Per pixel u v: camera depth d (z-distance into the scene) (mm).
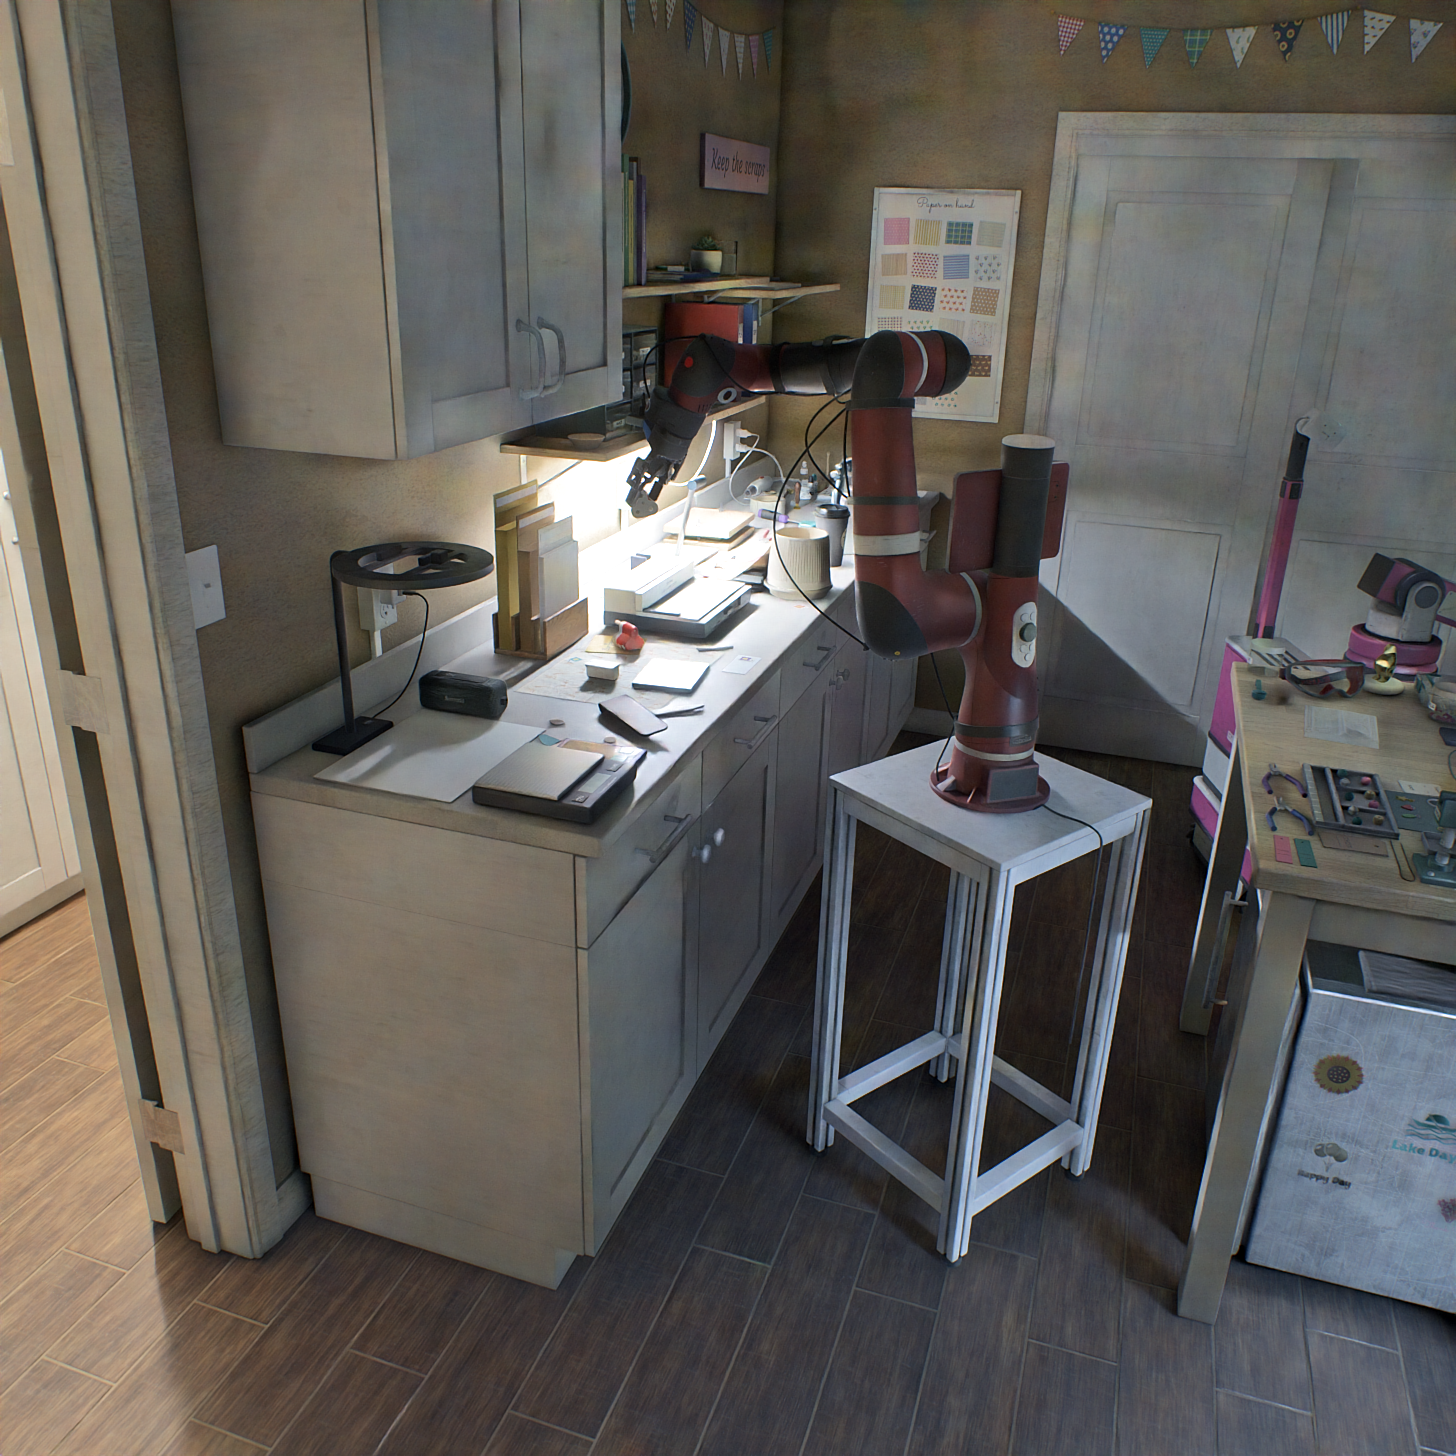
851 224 4076
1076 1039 2865
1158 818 3977
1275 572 3353
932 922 3338
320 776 1945
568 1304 2121
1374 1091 2008
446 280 1777
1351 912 1798
